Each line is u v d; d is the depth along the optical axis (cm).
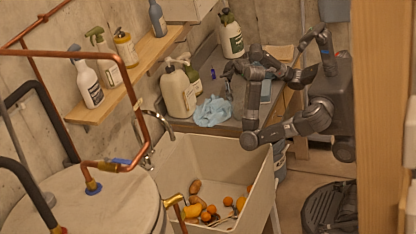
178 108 250.6
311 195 280.9
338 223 249.4
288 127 208.4
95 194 163.0
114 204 157.5
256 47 245.4
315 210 271.1
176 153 244.1
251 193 208.1
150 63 217.7
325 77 214.2
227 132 246.9
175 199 175.9
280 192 322.2
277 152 311.3
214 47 309.9
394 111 91.1
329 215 266.6
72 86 197.4
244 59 229.6
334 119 211.8
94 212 156.3
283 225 299.5
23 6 171.2
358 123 96.0
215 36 310.0
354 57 87.4
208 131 251.8
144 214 151.9
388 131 94.4
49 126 187.5
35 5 176.2
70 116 193.7
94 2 205.5
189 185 257.2
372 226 112.4
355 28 83.9
